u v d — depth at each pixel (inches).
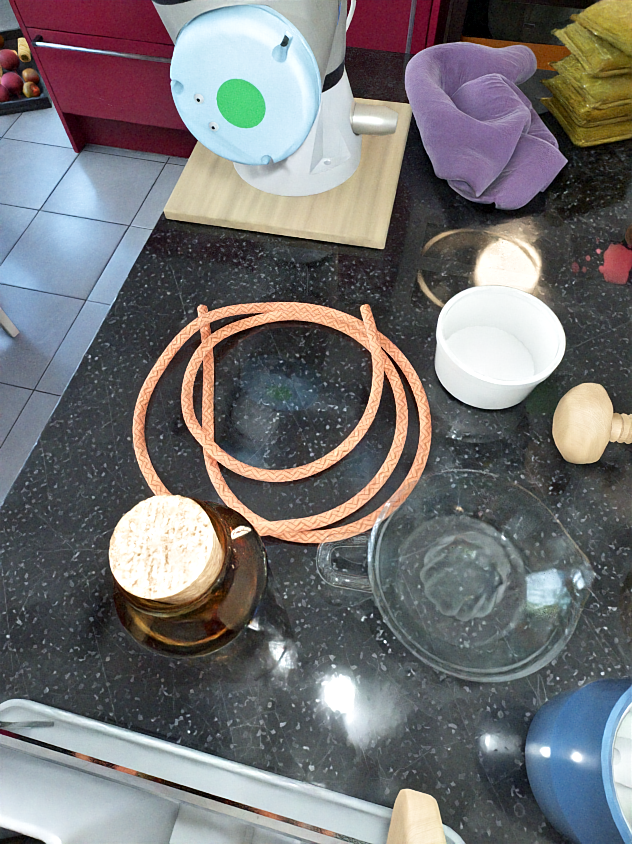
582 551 14.05
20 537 14.44
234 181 20.51
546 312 15.69
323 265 19.01
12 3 62.34
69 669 12.87
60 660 12.97
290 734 12.17
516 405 16.18
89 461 15.49
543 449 15.47
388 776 11.76
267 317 17.54
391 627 13.22
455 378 15.47
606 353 17.04
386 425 15.91
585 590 13.58
